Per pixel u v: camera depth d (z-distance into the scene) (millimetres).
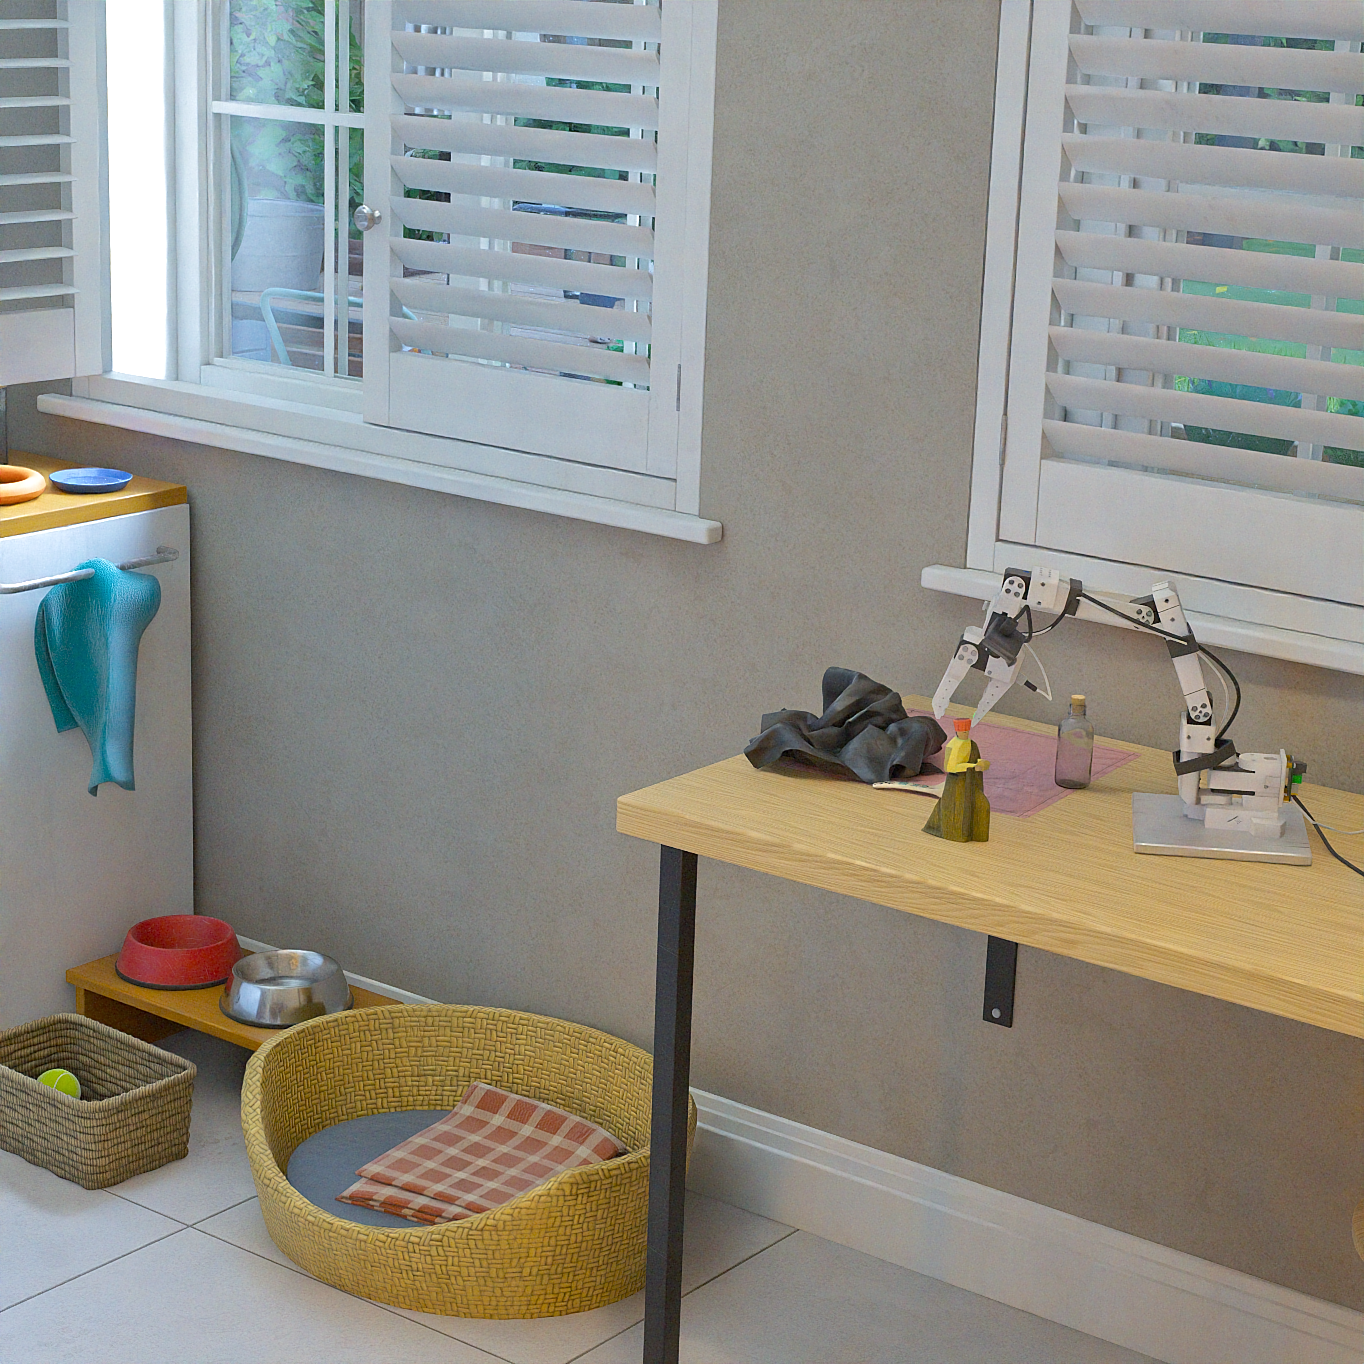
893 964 3677
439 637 4051
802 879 2975
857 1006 3725
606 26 3696
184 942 4310
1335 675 3228
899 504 3539
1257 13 3147
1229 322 3245
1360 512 3180
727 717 3765
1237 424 3268
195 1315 3547
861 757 3202
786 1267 3726
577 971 4011
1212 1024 3409
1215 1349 3471
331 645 4184
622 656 3854
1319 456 3491
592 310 3772
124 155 4421
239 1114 4126
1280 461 3219
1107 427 3595
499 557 3954
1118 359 3344
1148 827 3031
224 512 4267
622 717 3874
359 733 4183
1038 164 3339
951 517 3497
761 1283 3681
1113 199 3289
